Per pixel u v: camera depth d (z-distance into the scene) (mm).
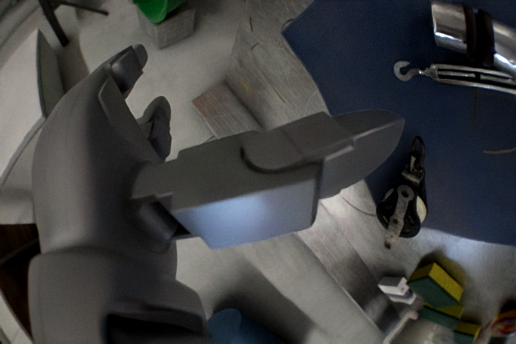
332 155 53
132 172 58
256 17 211
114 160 52
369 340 418
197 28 430
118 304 56
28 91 160
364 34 134
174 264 68
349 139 52
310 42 185
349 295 398
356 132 53
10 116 140
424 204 181
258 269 380
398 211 192
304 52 201
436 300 197
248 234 60
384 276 370
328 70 195
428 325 251
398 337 286
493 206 98
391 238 229
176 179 52
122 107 71
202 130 395
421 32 91
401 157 187
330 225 409
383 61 139
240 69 323
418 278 225
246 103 389
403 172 167
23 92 155
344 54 166
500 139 73
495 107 67
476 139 98
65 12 308
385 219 230
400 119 58
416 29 93
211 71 420
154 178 54
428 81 114
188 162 56
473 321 140
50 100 216
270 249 393
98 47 349
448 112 113
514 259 66
